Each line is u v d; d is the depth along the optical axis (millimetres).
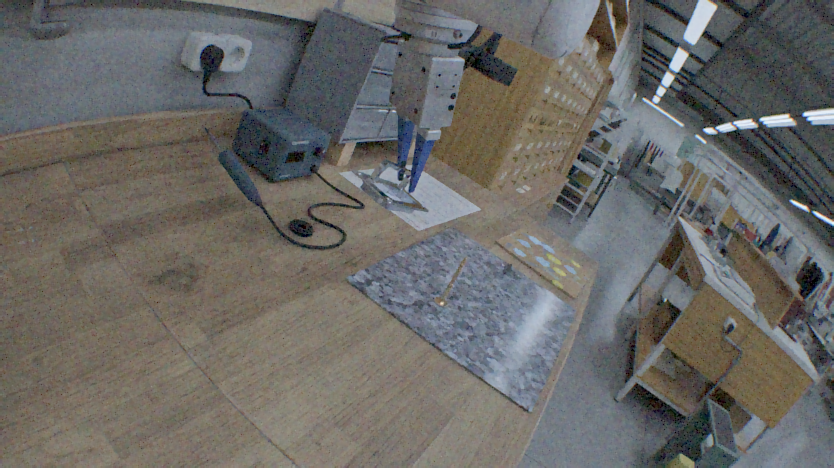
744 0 2787
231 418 338
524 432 477
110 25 478
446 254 784
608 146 5543
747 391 1807
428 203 959
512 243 962
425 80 482
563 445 1780
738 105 10961
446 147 1657
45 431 210
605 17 1885
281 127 729
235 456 307
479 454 423
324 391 418
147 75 608
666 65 8068
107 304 361
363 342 507
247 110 737
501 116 1534
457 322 618
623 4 2101
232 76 788
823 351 3862
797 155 10038
